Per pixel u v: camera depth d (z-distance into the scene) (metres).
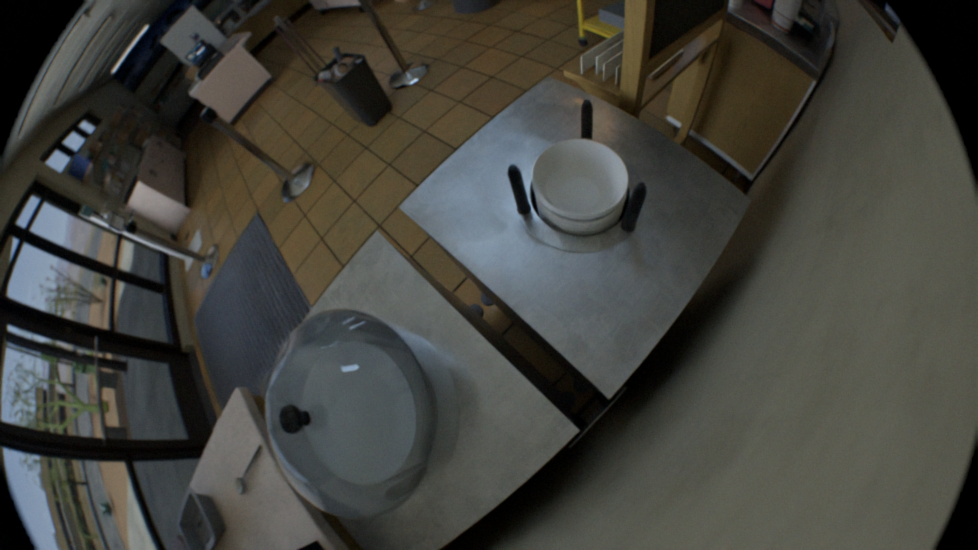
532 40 1.765
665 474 0.257
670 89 1.423
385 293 0.551
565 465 0.670
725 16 0.483
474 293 1.447
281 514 0.485
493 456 0.449
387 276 0.558
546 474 0.753
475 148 0.573
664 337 0.857
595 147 0.466
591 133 0.468
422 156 1.707
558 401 0.651
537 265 0.494
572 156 0.496
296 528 0.470
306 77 2.488
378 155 1.807
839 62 0.226
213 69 1.962
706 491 0.176
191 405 1.707
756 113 0.770
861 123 0.143
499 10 1.974
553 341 0.464
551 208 0.458
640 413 0.508
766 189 0.707
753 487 0.130
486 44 1.860
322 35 2.821
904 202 0.065
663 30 0.403
